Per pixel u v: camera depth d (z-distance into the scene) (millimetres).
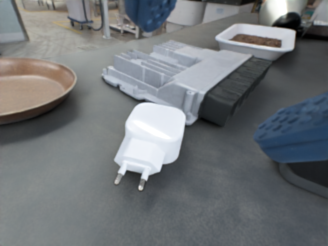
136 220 134
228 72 261
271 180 173
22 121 209
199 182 163
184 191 155
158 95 256
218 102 207
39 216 133
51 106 210
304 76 382
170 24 3350
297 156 54
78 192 148
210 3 2794
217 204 149
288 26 591
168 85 238
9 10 2823
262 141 61
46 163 167
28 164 165
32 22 3999
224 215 143
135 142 160
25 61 281
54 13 4919
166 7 68
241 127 234
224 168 179
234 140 213
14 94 241
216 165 181
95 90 277
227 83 237
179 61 352
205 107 220
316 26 634
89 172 162
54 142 187
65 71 273
